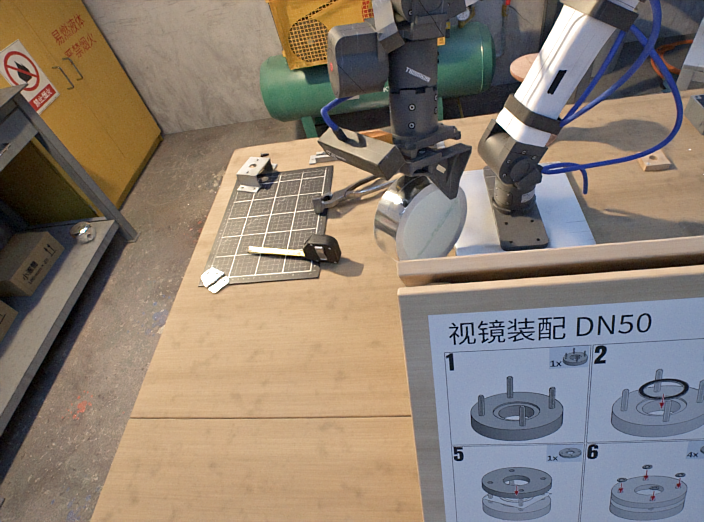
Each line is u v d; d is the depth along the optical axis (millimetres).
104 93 2246
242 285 711
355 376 564
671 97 828
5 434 1511
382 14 417
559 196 685
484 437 316
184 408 579
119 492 517
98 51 2223
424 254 581
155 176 2497
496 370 295
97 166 2157
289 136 2501
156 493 508
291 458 508
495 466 324
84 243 1930
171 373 621
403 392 537
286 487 486
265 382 583
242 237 788
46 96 1875
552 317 276
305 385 569
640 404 288
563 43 490
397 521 443
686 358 272
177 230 2114
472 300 280
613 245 279
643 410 290
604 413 295
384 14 416
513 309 278
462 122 904
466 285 284
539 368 290
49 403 1567
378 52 425
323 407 543
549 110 540
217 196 894
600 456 308
